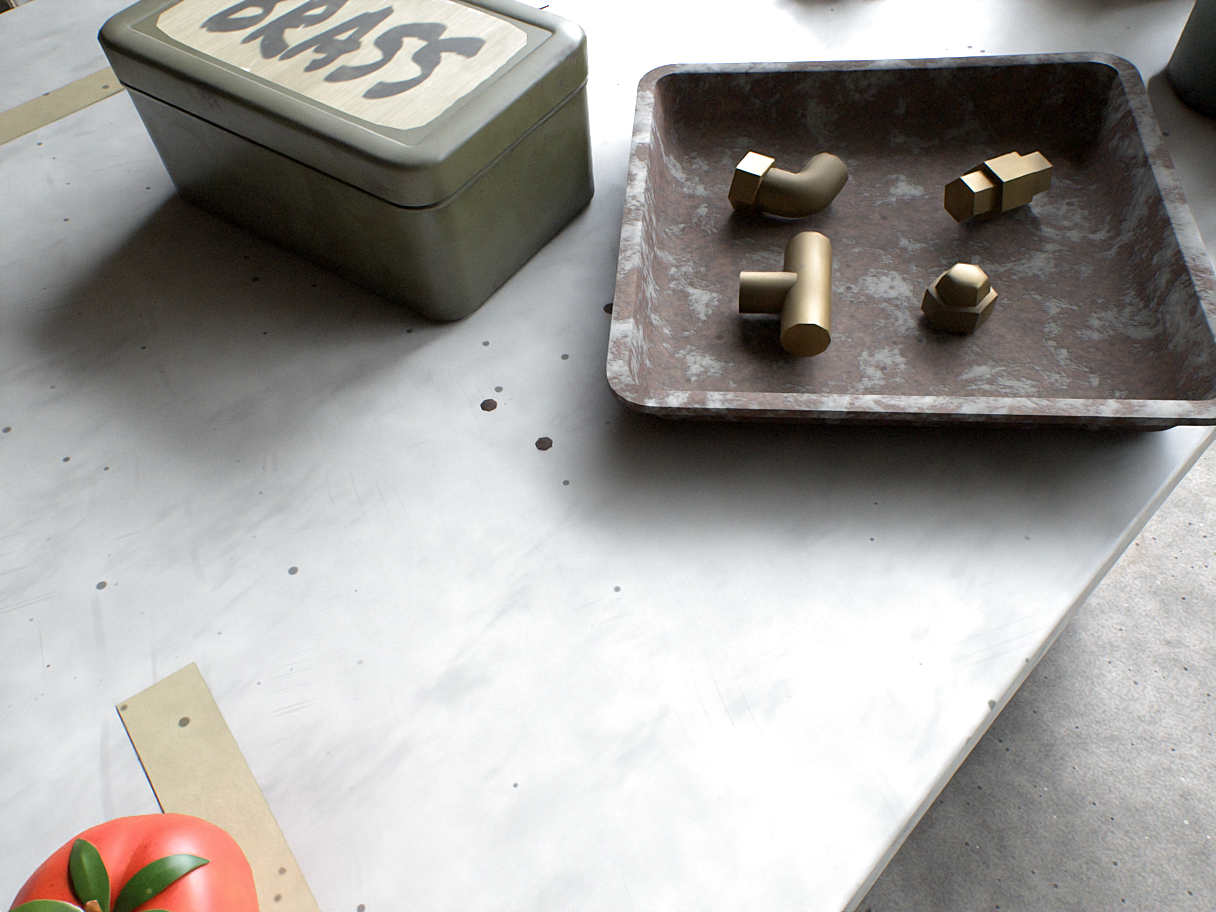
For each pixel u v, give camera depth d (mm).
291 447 399
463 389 413
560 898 293
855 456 382
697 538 364
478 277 429
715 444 389
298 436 402
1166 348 393
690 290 438
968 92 486
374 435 401
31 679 345
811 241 422
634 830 303
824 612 343
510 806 309
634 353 389
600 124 517
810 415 363
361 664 340
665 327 424
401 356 426
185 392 419
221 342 436
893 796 306
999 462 377
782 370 408
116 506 386
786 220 463
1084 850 731
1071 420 355
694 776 312
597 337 427
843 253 447
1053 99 485
